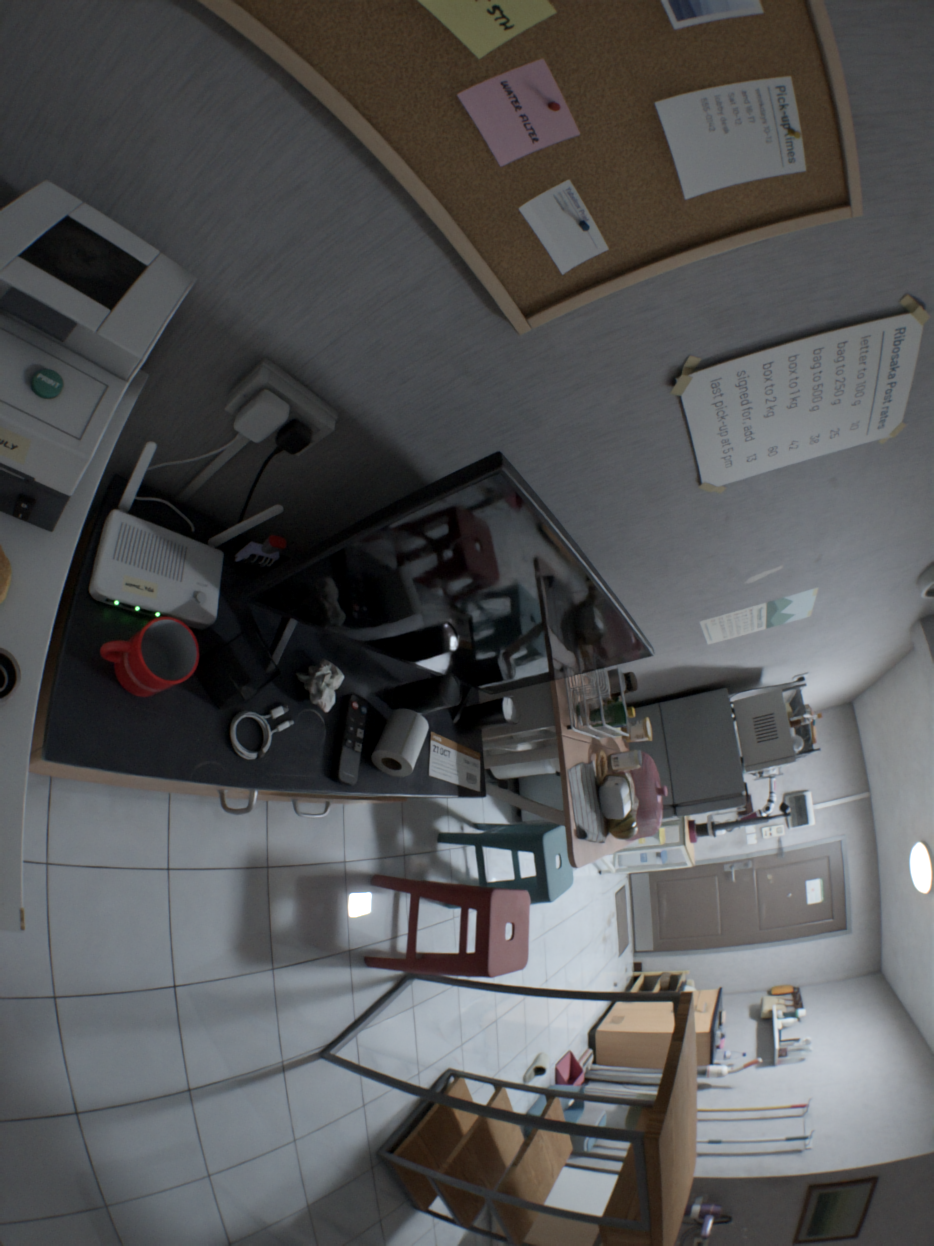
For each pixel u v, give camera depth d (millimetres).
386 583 620
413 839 1696
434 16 134
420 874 1671
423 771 976
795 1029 2108
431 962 1215
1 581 251
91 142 171
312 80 174
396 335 447
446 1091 1316
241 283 357
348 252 346
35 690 272
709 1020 2253
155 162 214
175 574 570
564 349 470
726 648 1537
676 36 127
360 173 270
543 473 683
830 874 2928
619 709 1314
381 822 1583
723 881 3470
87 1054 574
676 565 964
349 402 533
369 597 654
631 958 3633
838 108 133
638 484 707
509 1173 869
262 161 243
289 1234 629
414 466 657
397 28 142
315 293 385
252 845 1142
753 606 1191
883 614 1300
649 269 349
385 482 686
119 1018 675
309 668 765
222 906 1006
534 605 710
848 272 302
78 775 640
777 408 517
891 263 269
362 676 895
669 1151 602
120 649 446
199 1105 706
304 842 1289
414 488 704
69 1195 327
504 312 409
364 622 733
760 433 568
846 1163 747
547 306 405
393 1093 1184
